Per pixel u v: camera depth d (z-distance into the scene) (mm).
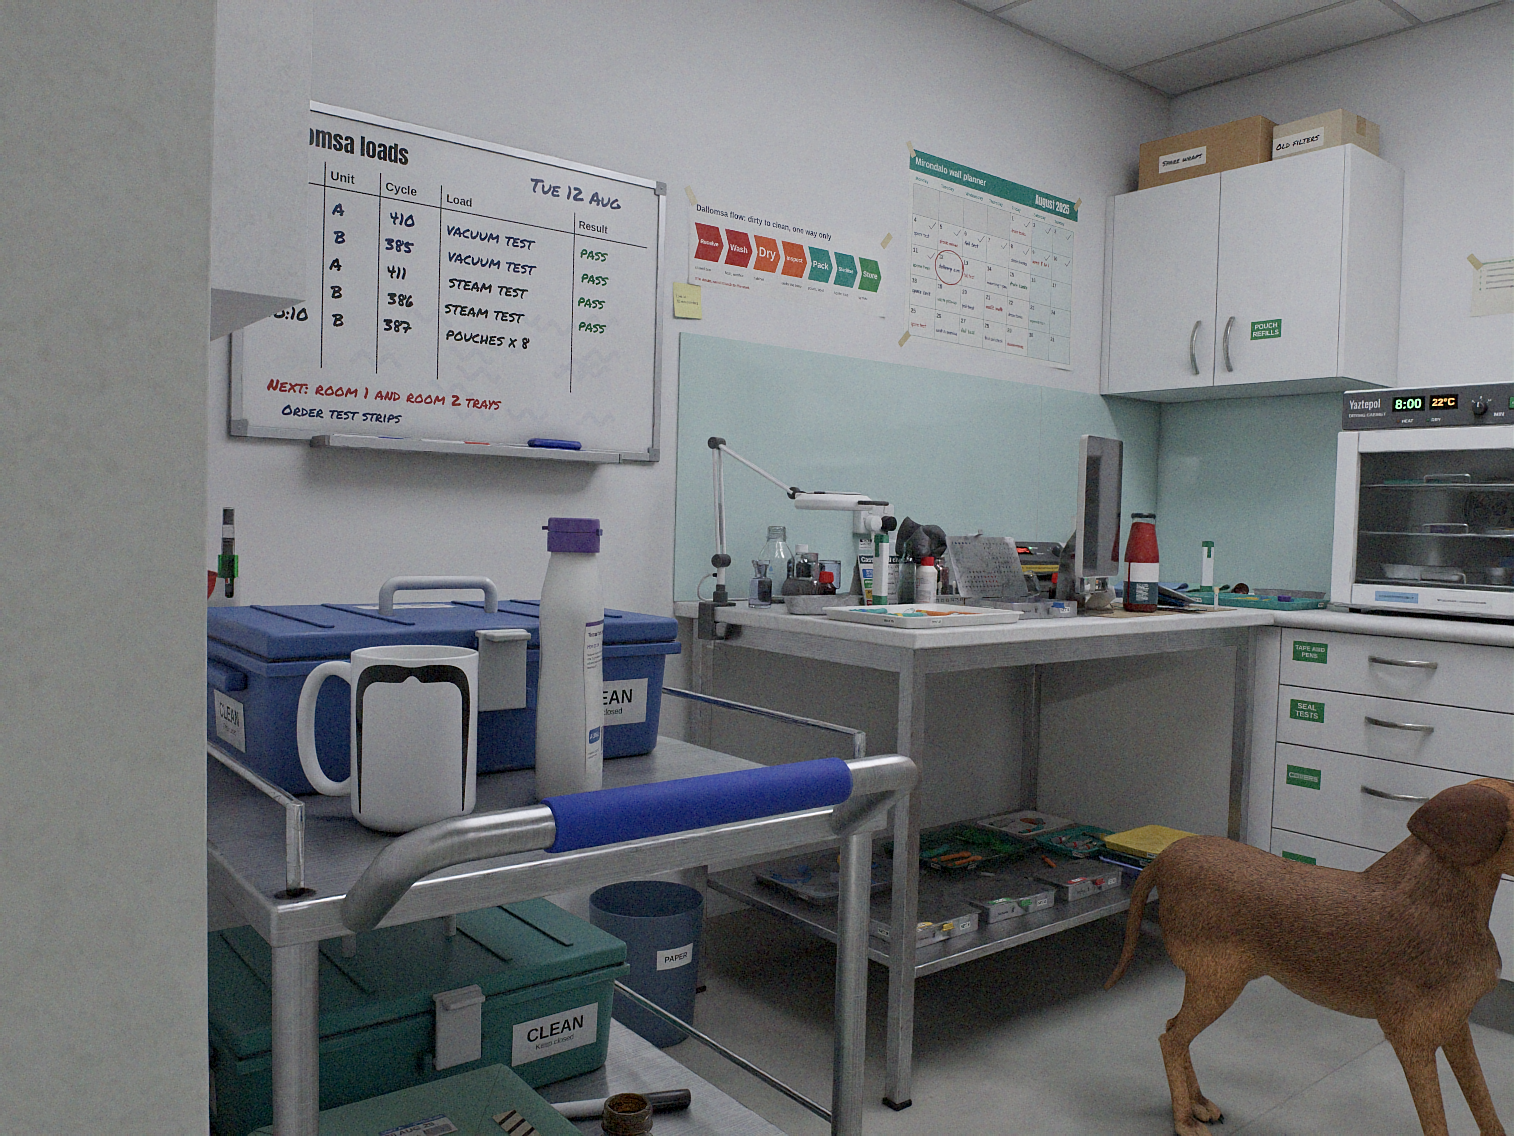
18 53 390
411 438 2208
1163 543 3761
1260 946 1916
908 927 2102
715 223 2640
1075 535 2537
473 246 2271
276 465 2070
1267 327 3144
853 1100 917
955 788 3247
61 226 401
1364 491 2869
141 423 421
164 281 423
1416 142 3139
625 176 2471
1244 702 2818
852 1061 916
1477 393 2610
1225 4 3051
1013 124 3262
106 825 420
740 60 2661
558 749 860
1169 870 2032
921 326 3070
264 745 870
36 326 398
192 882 439
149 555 425
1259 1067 2309
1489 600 2577
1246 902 1932
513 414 2343
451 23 2228
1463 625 2527
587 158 2428
